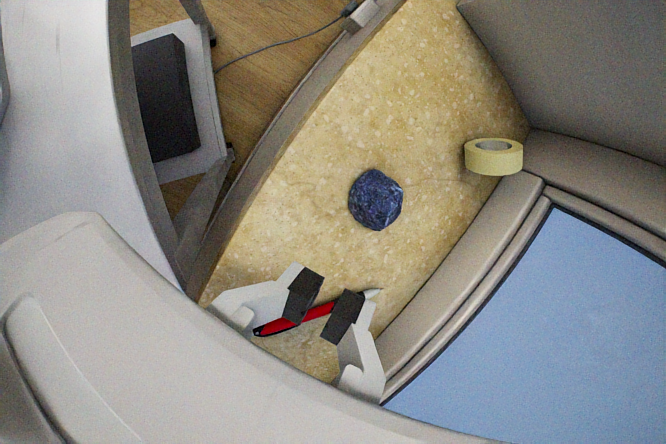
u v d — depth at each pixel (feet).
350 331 0.284
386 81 0.577
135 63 1.186
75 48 0.267
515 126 0.779
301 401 0.165
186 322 0.182
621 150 0.478
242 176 2.346
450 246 0.892
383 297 0.878
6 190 0.279
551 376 0.482
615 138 0.470
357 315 0.299
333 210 0.676
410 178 0.715
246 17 2.068
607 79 0.352
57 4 0.184
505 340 0.652
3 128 0.224
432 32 0.552
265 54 2.324
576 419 0.356
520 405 0.504
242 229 0.611
